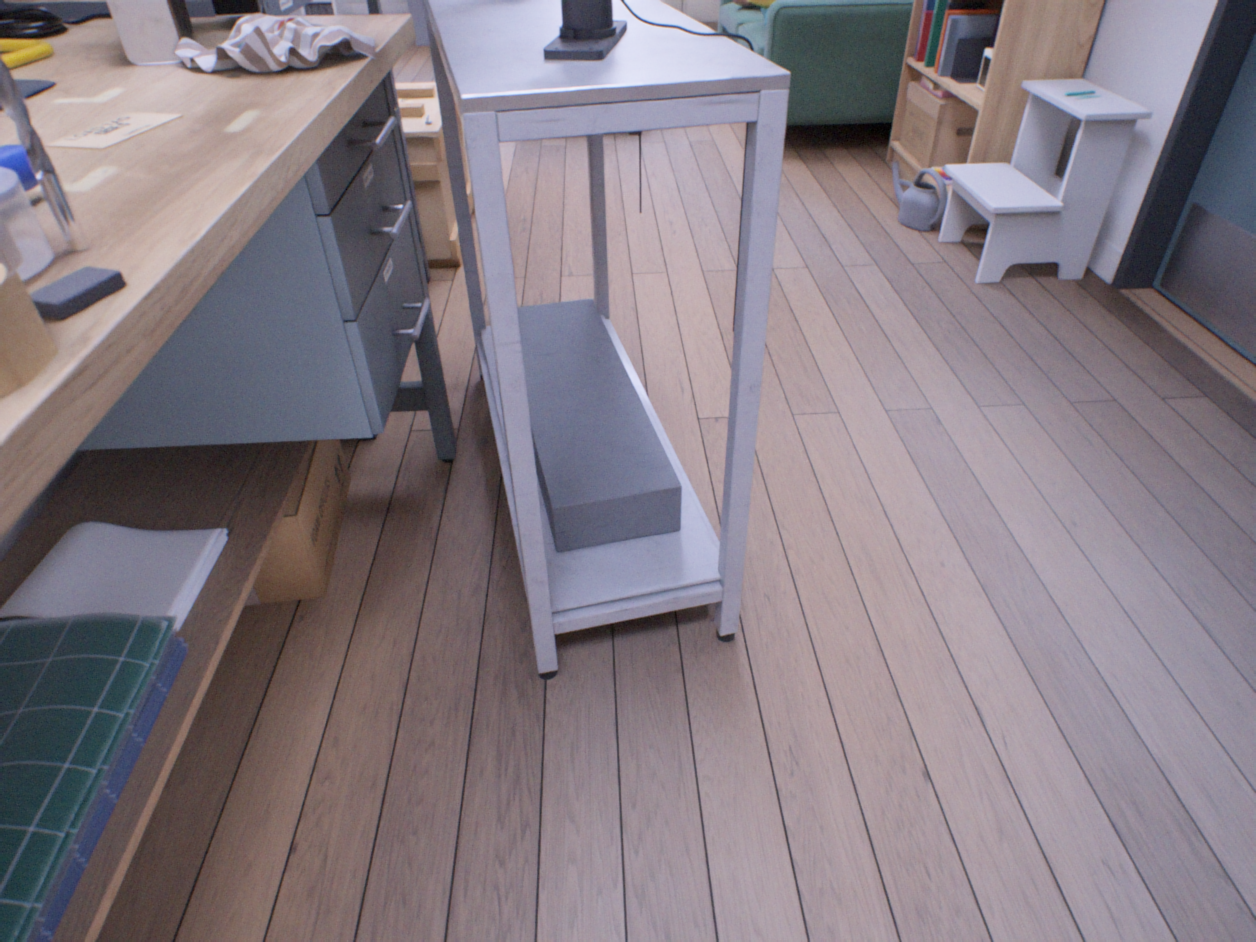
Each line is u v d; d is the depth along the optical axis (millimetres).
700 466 1815
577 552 1382
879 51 3316
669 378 2115
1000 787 1194
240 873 1106
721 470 1803
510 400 1016
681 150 3683
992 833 1139
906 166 3352
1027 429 1915
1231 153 2162
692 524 1435
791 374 2125
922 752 1240
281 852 1129
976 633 1425
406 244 1456
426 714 1304
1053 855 1114
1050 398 2019
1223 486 1739
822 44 3287
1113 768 1217
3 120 840
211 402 1194
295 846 1135
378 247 1267
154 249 568
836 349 2226
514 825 1155
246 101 896
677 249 2787
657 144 3760
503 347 970
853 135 3837
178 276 557
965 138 3090
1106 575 1534
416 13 5524
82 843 893
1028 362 2159
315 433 1237
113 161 728
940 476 1777
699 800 1182
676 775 1214
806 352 2215
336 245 1064
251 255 1063
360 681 1357
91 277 506
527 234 2909
